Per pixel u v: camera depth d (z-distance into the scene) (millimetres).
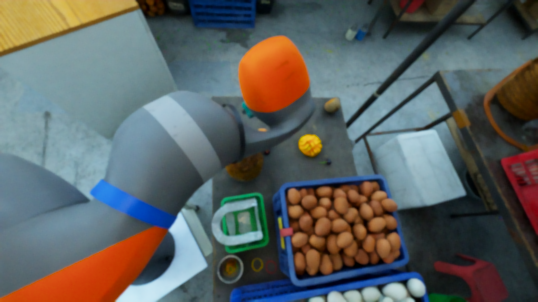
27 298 178
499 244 1847
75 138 1503
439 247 1735
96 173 1453
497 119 1050
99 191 221
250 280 728
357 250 635
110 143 1535
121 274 219
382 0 2723
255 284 715
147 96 1487
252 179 778
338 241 592
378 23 2553
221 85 1864
